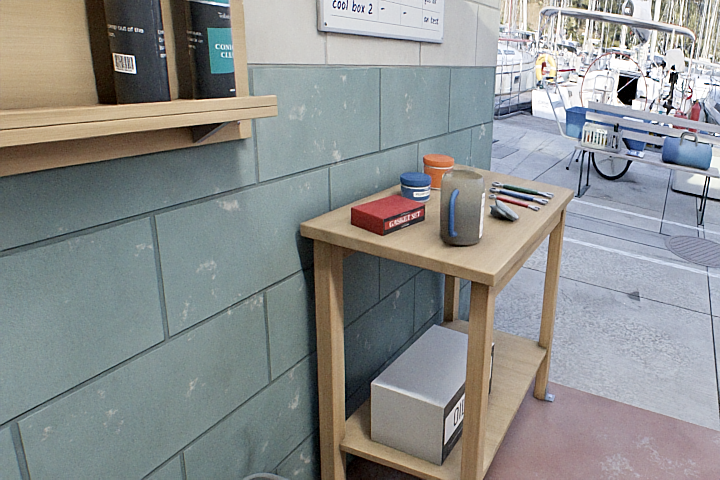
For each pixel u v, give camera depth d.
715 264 3.833
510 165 5.728
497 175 1.894
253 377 1.154
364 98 1.391
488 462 1.415
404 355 1.506
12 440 0.722
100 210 0.787
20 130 0.582
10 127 0.573
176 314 0.941
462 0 1.872
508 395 1.693
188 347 0.977
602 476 1.736
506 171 5.443
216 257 1.007
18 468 0.735
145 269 0.871
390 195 1.484
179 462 0.998
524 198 1.661
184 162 0.909
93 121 0.653
